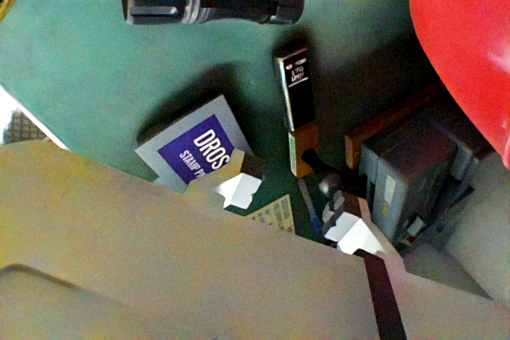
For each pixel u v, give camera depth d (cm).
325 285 8.1
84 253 6.2
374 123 32.8
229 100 23.3
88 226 6.7
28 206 6.4
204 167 24.8
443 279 80.5
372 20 24.0
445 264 82.7
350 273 8.8
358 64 26.8
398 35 26.5
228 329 6.3
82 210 7.0
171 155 22.3
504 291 67.1
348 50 25.1
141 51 17.6
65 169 7.6
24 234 5.9
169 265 6.9
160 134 20.7
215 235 8.0
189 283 6.7
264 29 20.4
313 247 9.1
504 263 62.6
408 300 8.8
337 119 30.9
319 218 44.5
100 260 6.3
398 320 7.3
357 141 32.9
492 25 13.2
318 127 30.4
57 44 15.0
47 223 6.3
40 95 16.3
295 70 22.6
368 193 39.9
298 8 17.3
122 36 16.4
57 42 14.9
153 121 21.4
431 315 8.7
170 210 8.0
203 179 10.6
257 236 8.5
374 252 11.9
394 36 26.4
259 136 27.5
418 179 30.2
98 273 6.0
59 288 5.7
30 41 14.2
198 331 6.2
